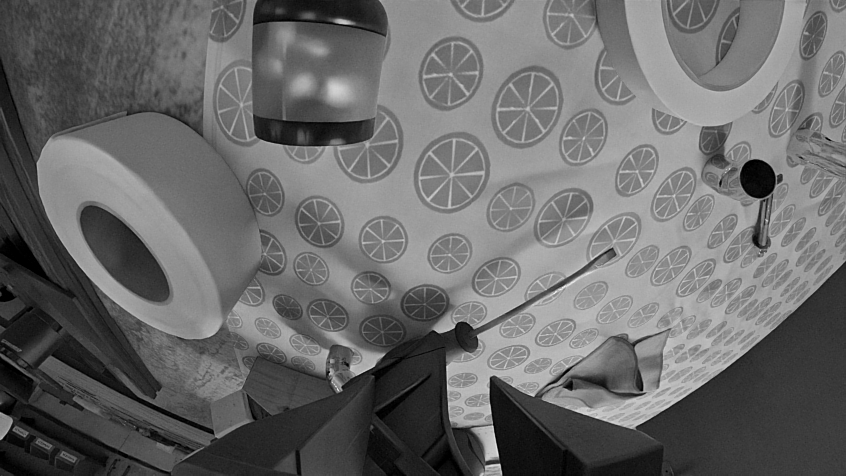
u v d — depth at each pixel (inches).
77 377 19.69
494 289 7.83
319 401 2.99
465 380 10.85
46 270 6.38
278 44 2.77
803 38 3.62
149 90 4.50
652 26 3.37
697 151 5.50
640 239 6.96
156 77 4.37
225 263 5.26
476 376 10.67
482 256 7.16
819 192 5.98
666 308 8.79
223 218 5.24
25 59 3.40
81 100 4.30
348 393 3.41
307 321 8.71
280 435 2.01
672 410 29.37
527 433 2.70
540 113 5.22
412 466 4.19
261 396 8.88
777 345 20.04
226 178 5.50
